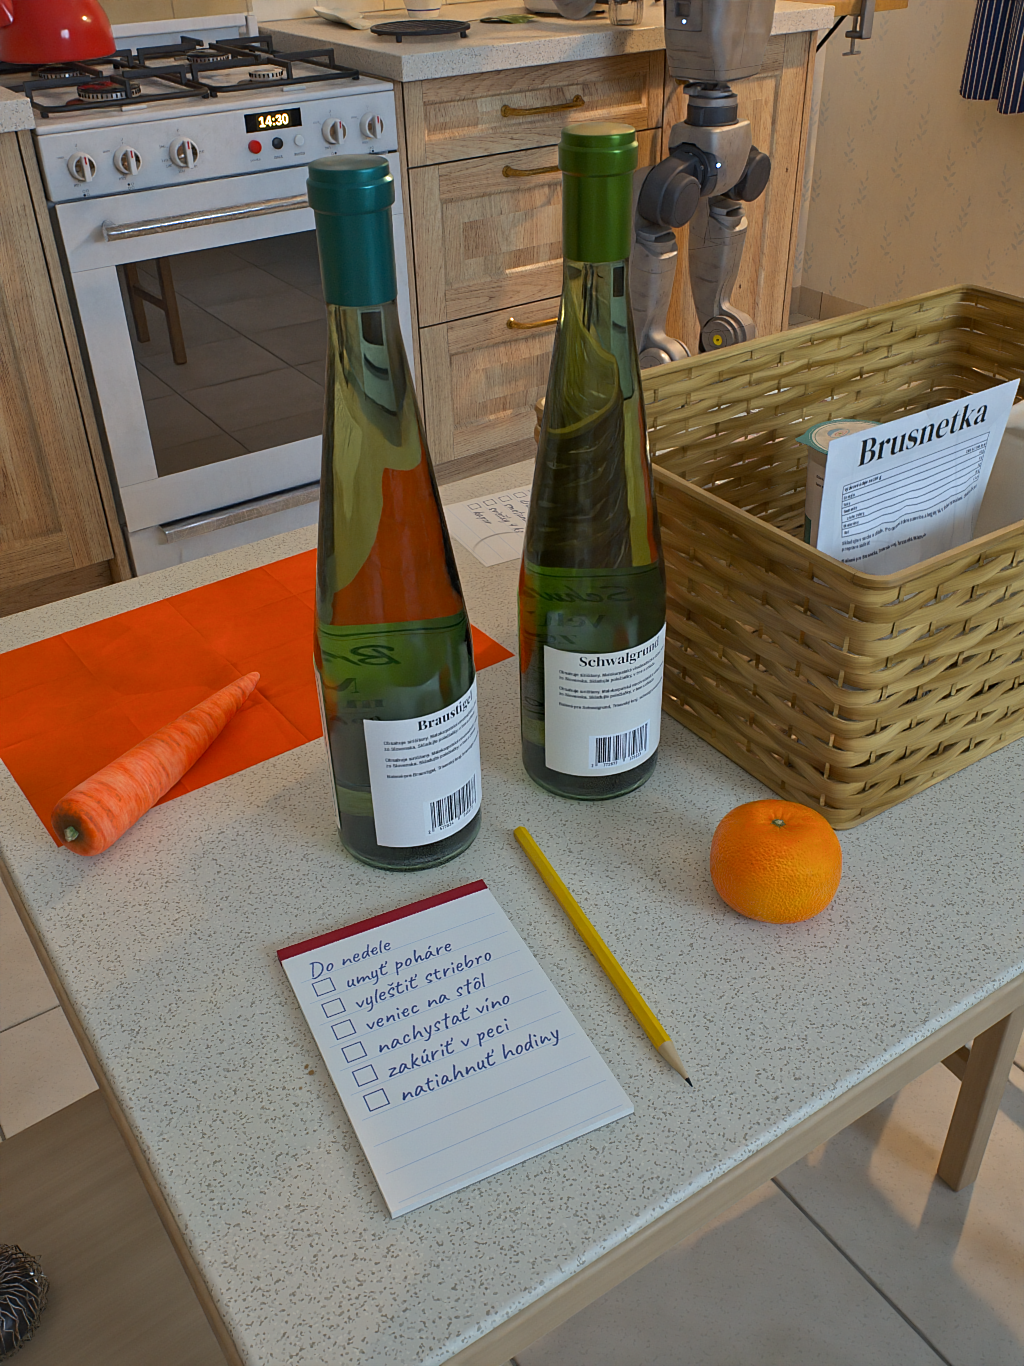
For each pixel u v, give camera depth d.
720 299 2.433
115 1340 0.726
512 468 1.019
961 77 2.935
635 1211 0.462
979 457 0.642
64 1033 1.489
